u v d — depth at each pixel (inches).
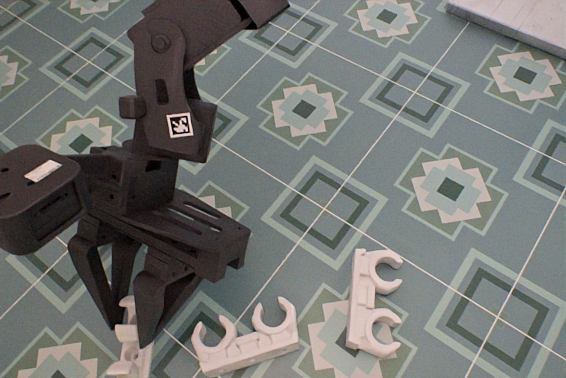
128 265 14.02
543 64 18.94
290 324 13.81
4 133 19.05
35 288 15.60
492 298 14.42
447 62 19.34
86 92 19.88
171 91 10.70
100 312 13.77
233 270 15.44
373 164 17.12
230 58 20.30
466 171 16.71
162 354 14.25
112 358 14.29
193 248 11.62
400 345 13.91
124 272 13.93
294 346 13.65
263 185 16.99
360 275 14.54
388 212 16.11
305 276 15.17
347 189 16.67
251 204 16.64
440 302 14.46
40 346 14.62
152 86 10.64
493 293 14.49
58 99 19.79
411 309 14.42
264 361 13.95
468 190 16.33
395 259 14.61
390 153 17.31
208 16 10.46
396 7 21.20
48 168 9.23
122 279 13.92
